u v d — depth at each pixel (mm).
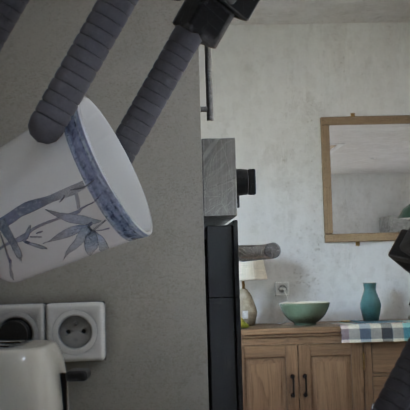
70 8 1271
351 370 4757
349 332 4727
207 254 1272
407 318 5262
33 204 469
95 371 1241
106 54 460
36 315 1200
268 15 5152
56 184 466
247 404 4723
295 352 4744
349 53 5346
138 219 520
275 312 5232
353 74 5339
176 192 1261
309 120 5311
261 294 5235
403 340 4726
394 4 5004
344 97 5328
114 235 481
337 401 4739
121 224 474
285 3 4927
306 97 5318
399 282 5273
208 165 1266
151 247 1254
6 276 491
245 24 5328
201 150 1266
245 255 1324
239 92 5303
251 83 5310
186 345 1248
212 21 548
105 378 1241
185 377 1245
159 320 1249
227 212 1264
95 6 457
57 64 1265
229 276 1270
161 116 1266
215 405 1258
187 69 1272
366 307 5085
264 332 4728
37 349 966
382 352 4763
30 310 1200
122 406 1239
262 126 5296
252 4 557
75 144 464
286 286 5201
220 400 1259
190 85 1271
